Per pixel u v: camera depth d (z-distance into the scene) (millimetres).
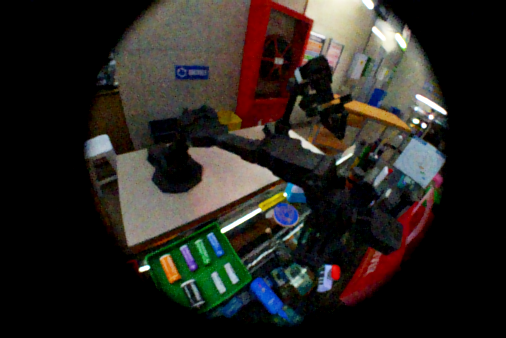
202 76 1581
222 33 1458
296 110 2951
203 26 1321
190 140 347
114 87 1368
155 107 1457
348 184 633
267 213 514
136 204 526
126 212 491
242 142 306
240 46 1647
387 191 703
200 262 356
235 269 361
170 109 1563
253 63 1599
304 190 214
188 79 1510
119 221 1143
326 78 410
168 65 1331
